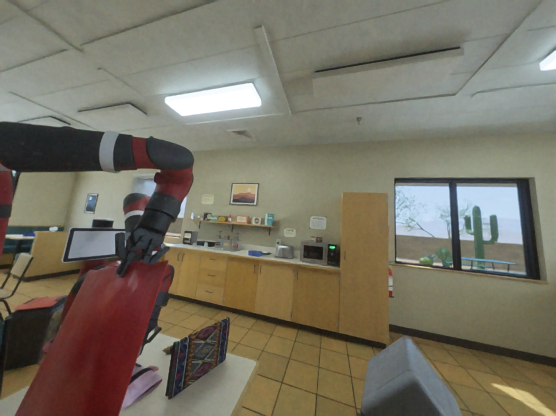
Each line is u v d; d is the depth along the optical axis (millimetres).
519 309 2216
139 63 1847
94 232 887
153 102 2457
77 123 3224
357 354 2000
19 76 2170
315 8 1269
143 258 461
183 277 2951
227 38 1525
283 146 3462
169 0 1292
